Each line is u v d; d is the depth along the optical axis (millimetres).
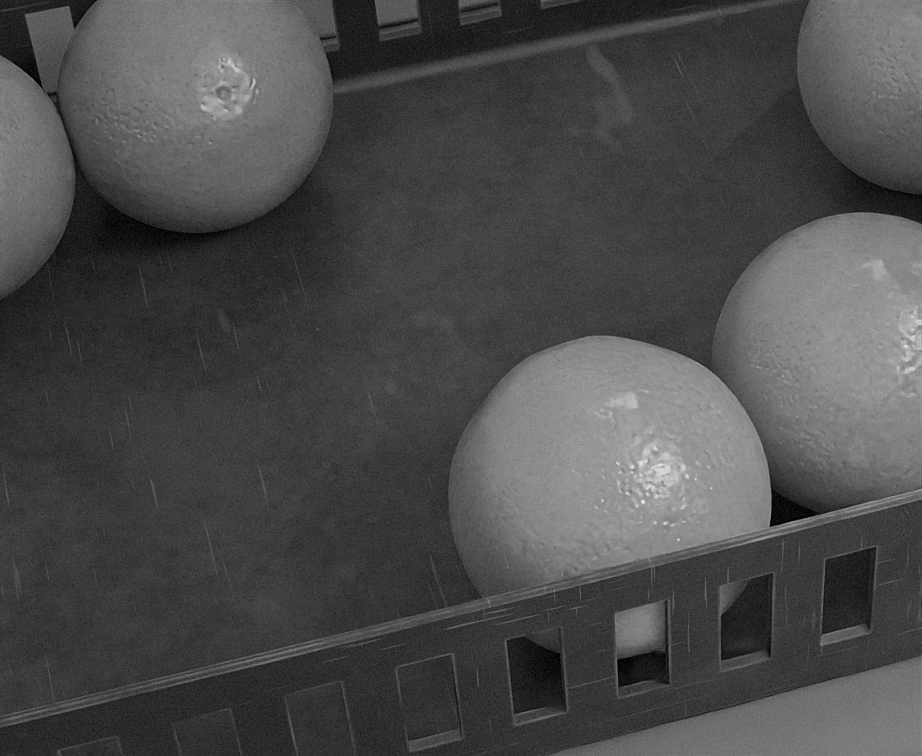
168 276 712
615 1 782
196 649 621
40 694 610
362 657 553
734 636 626
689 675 597
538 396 585
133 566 639
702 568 570
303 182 740
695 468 578
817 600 593
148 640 622
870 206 735
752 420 618
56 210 681
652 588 569
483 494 581
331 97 710
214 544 644
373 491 657
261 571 638
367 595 633
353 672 556
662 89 771
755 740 609
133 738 547
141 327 698
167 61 675
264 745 564
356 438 670
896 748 608
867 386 604
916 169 703
